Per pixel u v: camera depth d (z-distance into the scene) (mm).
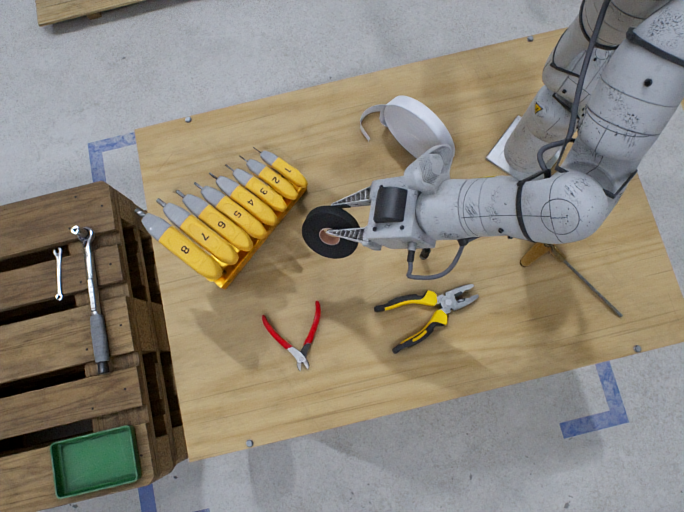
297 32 1867
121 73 1864
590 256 966
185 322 972
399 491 1555
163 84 1848
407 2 1873
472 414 1589
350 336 955
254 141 1037
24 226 1307
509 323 948
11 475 1190
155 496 1580
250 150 1034
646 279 953
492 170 1006
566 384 1595
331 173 1018
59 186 1789
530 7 1849
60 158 1809
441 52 1828
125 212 1387
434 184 585
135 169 1790
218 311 974
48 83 1869
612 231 973
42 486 1183
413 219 613
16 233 1304
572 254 968
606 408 1577
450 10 1859
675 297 945
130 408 1211
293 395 939
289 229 999
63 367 1234
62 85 1865
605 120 431
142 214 747
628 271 957
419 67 1054
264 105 1051
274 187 845
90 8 1853
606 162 491
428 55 1828
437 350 944
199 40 1877
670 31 379
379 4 1875
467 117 1029
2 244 1300
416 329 953
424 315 957
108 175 1789
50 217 1309
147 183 1029
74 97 1853
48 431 1630
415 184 565
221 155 1034
